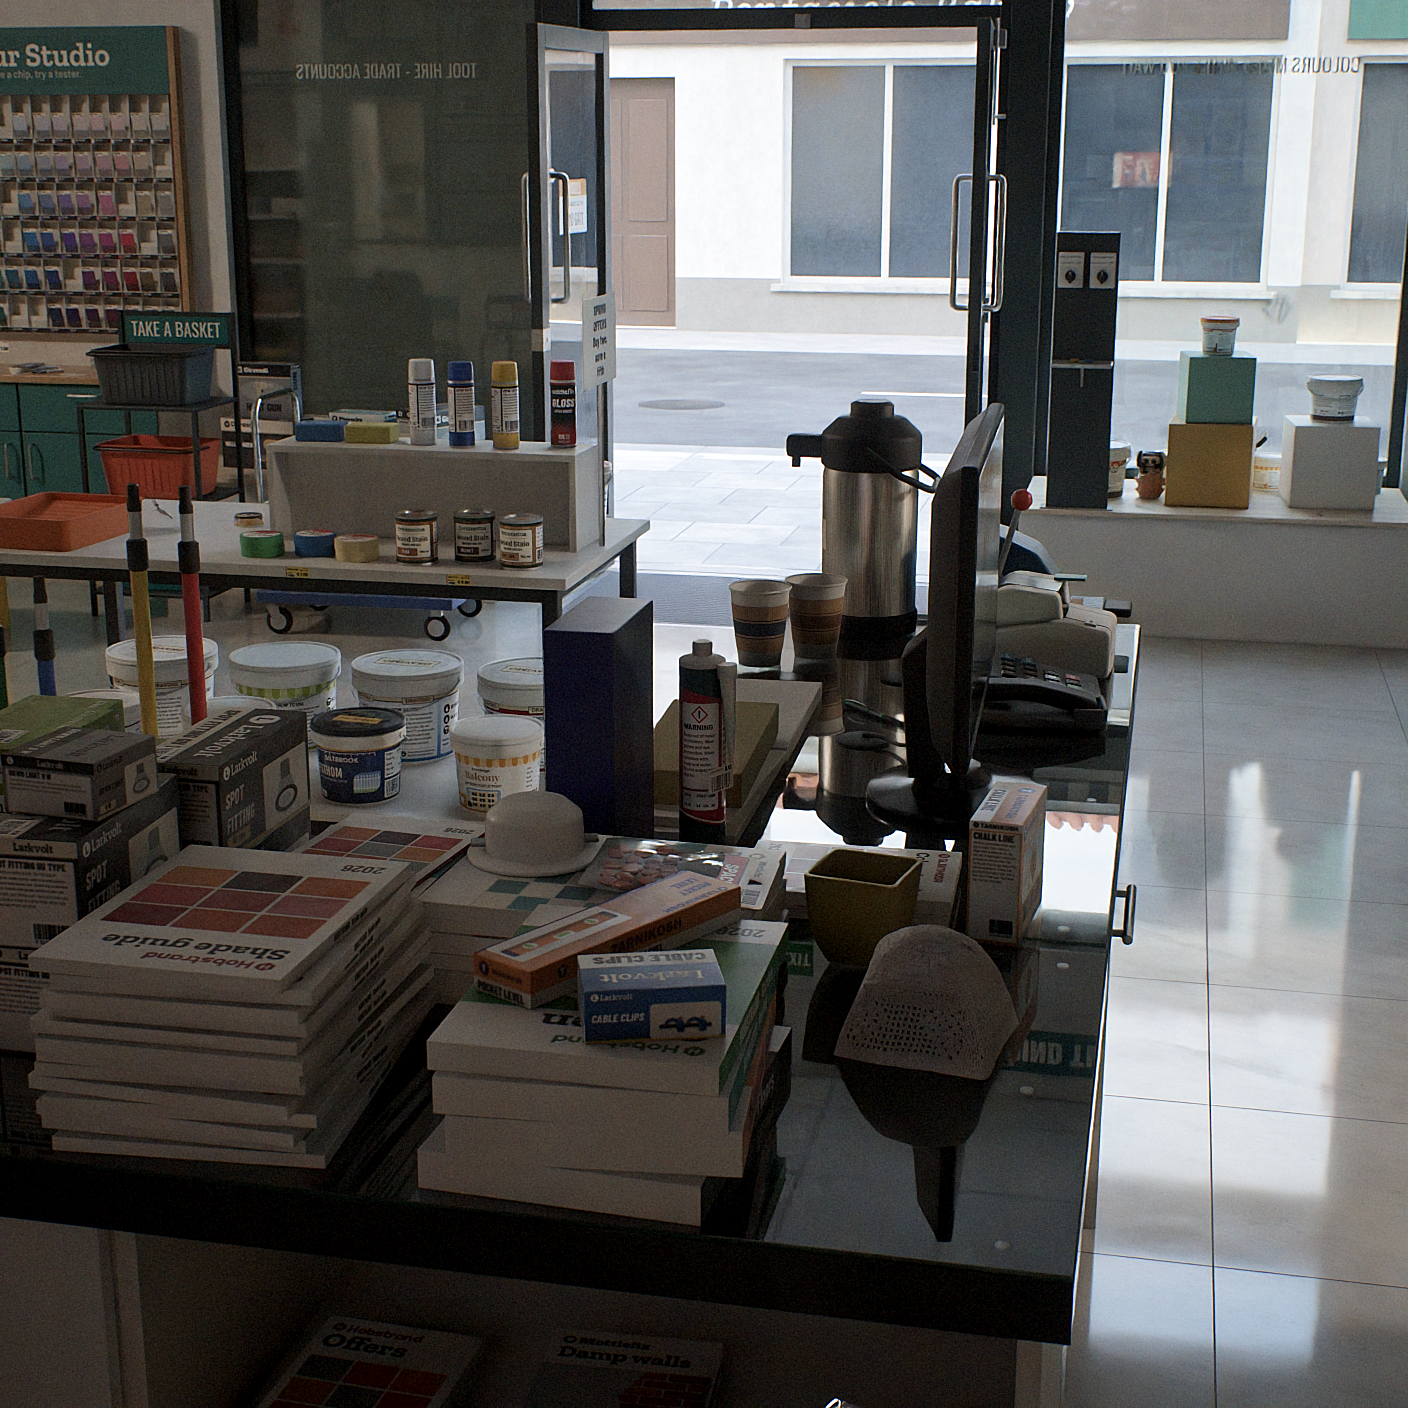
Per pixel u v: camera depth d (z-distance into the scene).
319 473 5.310
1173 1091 4.011
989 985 1.738
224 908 1.640
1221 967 4.611
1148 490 7.809
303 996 1.513
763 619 2.961
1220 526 7.515
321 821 5.162
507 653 7.413
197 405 7.775
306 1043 1.531
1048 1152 1.582
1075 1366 3.113
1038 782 2.490
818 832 2.310
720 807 2.173
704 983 1.473
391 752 5.198
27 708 1.927
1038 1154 1.579
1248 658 7.349
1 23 8.836
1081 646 2.904
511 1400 1.822
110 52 8.684
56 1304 1.603
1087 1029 1.800
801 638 3.030
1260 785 5.907
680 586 8.513
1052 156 8.099
